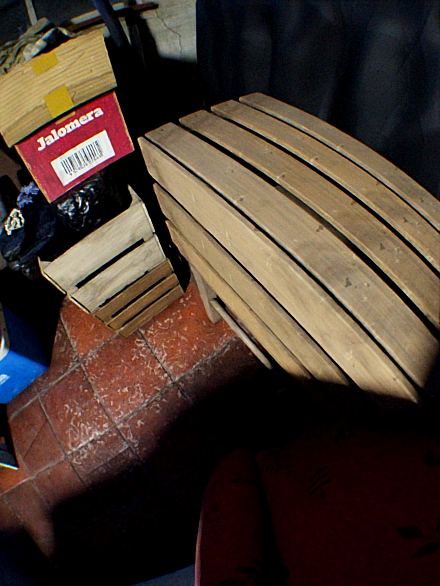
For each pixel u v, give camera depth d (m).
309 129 0.328
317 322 0.241
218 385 0.875
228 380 0.882
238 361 0.912
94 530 0.581
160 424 0.813
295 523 0.205
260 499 0.350
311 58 0.319
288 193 0.646
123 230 0.598
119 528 0.603
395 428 0.261
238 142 0.311
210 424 0.814
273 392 0.856
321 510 0.210
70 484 0.674
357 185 0.270
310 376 0.374
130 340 0.957
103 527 0.594
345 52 0.281
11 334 0.706
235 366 0.904
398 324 0.194
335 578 0.092
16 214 0.487
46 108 0.317
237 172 0.281
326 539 0.150
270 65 0.428
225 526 0.250
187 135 0.326
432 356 0.178
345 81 0.324
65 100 0.333
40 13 1.095
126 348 0.942
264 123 0.335
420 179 0.326
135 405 0.843
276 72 0.387
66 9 1.292
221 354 0.926
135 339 0.958
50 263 0.506
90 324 0.990
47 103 0.311
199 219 0.339
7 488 0.601
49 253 0.624
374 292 0.209
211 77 0.570
